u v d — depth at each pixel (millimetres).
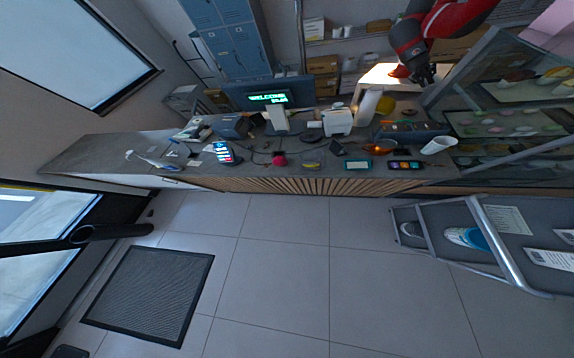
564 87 517
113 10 1427
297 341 982
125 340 1116
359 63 1951
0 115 945
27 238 1789
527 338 854
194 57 2096
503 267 474
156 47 1803
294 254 1270
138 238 1572
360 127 834
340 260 1198
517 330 875
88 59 1343
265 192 1515
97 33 1390
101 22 1395
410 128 640
